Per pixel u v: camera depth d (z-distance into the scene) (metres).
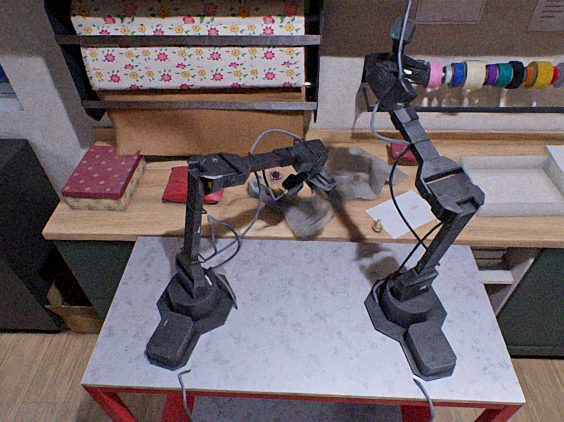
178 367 1.000
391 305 1.045
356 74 1.478
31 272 1.765
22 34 1.415
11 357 1.989
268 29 1.227
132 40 1.240
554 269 1.437
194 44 1.256
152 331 1.078
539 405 1.800
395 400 0.969
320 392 0.961
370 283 1.177
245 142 1.514
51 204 1.903
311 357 1.022
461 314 1.102
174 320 1.040
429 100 1.541
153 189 1.486
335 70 1.470
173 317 1.046
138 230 1.344
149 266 1.231
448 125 1.615
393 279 1.086
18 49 1.453
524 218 1.360
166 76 1.314
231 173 0.877
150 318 1.106
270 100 1.390
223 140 1.498
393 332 1.058
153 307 1.130
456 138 1.637
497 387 0.964
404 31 0.910
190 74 1.308
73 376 1.918
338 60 1.443
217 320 1.089
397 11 1.322
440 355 0.965
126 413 1.174
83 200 1.381
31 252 1.763
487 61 1.428
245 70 1.295
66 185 1.371
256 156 0.973
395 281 1.082
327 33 1.378
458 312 1.107
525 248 1.451
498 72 1.350
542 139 1.627
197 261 0.993
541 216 1.366
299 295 1.151
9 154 1.648
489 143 1.649
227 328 1.082
